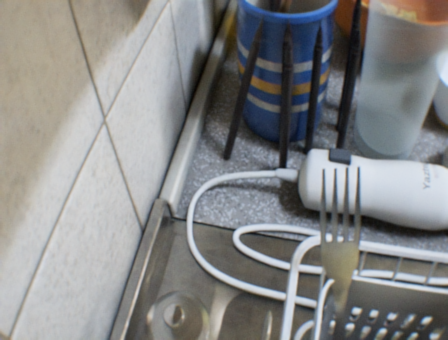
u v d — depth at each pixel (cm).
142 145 36.1
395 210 36.4
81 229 26.8
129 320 33.3
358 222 22.1
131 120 33.1
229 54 57.0
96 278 29.7
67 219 24.9
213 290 37.2
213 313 36.1
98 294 30.3
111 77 28.6
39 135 21.0
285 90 36.1
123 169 32.8
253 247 39.5
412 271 36.4
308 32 36.6
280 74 39.7
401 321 25.4
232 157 46.1
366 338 28.3
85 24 24.0
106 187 30.0
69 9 22.0
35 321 21.9
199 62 51.0
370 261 37.5
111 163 30.4
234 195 43.1
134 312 34.3
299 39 37.0
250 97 44.2
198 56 50.2
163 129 41.0
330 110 49.4
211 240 40.3
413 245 38.1
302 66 39.1
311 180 37.7
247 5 36.5
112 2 27.0
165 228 40.6
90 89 25.9
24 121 19.5
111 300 32.8
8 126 18.3
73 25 22.7
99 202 29.1
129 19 30.0
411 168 36.4
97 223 29.1
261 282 37.6
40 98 20.6
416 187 35.5
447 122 45.5
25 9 18.1
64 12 21.5
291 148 46.3
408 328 25.9
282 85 36.2
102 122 28.3
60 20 21.3
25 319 20.9
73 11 22.6
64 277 25.1
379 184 36.5
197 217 41.9
